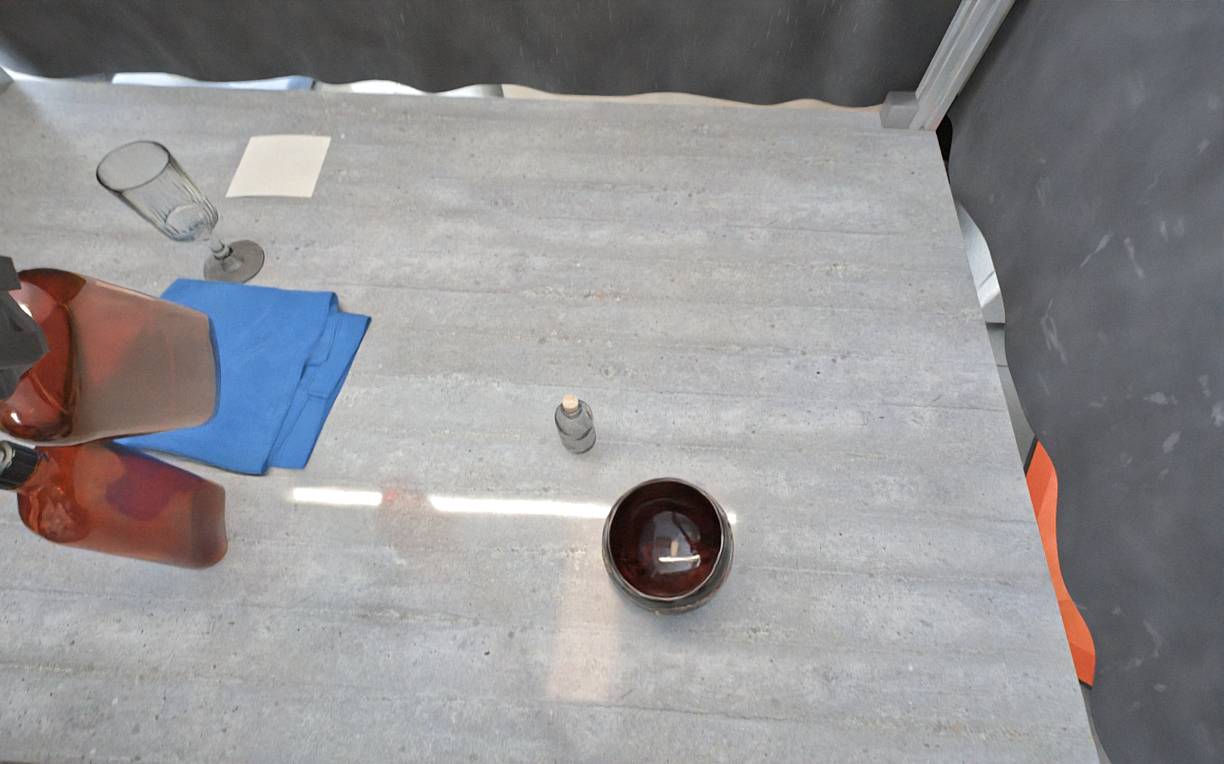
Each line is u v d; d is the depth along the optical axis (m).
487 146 0.800
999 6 0.653
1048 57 0.589
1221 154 0.413
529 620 0.523
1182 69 0.459
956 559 0.546
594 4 0.727
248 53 0.825
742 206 0.748
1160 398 0.466
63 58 0.843
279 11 0.766
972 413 0.614
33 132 0.815
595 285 0.692
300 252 0.716
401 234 0.729
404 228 0.733
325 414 0.614
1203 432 0.427
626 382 0.632
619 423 0.610
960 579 0.537
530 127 0.817
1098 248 0.527
